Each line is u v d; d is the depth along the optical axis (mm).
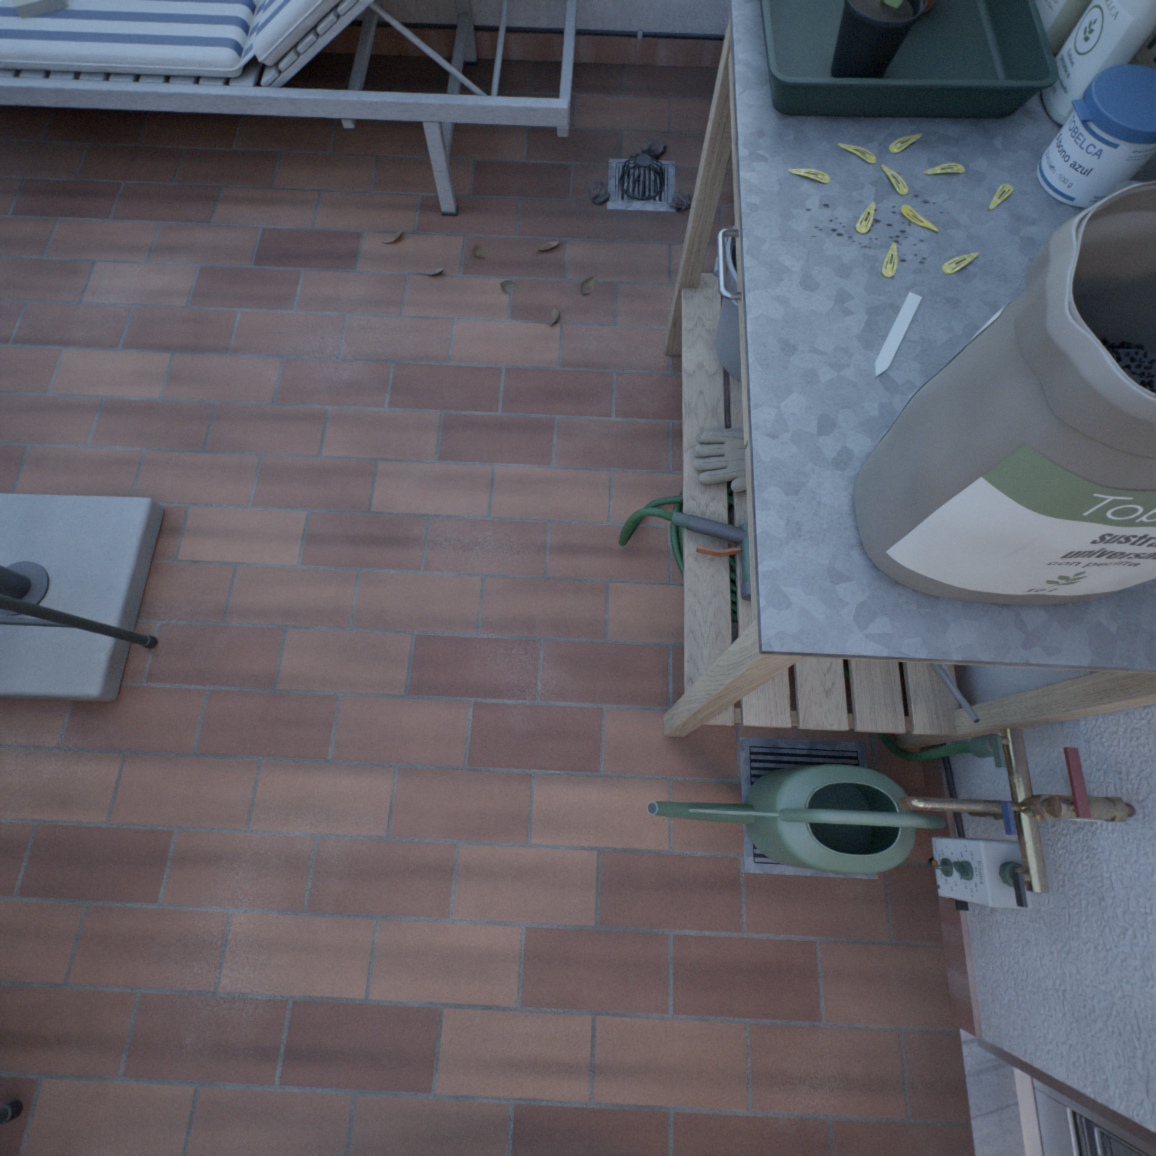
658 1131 1187
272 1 1537
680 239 1855
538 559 1541
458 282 1801
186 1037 1229
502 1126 1188
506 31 2019
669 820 1357
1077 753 842
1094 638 612
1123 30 725
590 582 1524
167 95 1590
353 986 1257
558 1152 1176
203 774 1380
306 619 1490
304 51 1516
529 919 1296
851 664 1226
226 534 1556
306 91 1584
